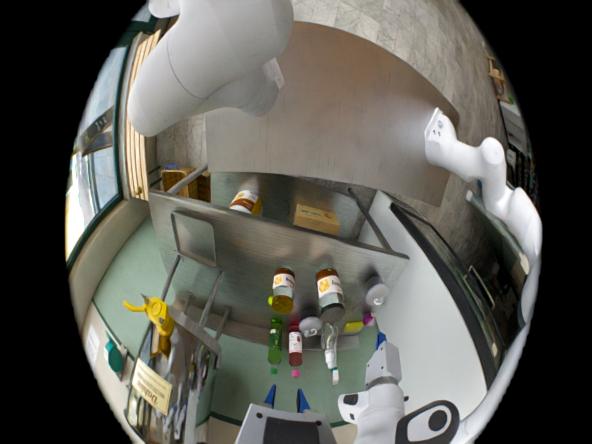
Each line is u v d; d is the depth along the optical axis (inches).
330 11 22.05
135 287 19.74
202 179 43.69
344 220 43.81
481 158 6.83
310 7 21.47
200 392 9.73
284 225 18.60
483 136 31.49
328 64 13.47
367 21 22.56
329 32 11.26
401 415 4.50
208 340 14.26
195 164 41.12
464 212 54.77
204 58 2.97
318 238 19.21
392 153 18.64
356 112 16.28
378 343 12.77
